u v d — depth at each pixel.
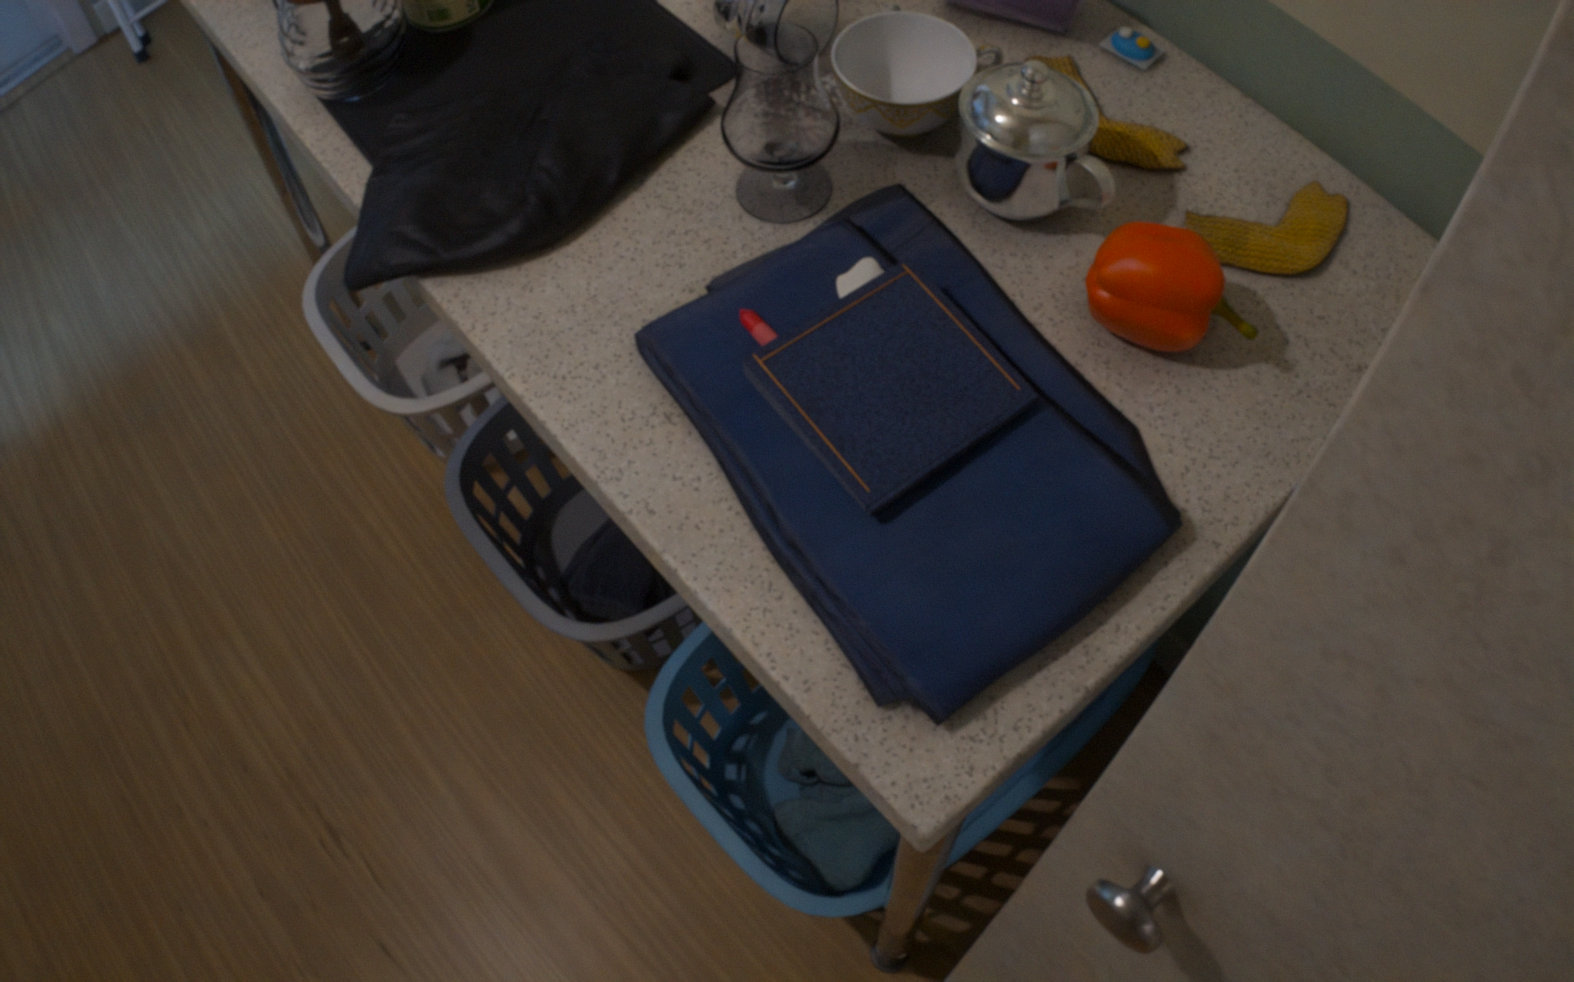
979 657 0.641
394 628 1.649
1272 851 0.381
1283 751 0.337
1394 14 0.727
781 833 1.490
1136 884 0.481
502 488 1.596
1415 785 0.288
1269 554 0.286
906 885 0.922
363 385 1.544
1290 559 0.280
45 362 1.900
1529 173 0.162
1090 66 0.885
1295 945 0.411
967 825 1.463
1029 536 0.669
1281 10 0.808
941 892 1.466
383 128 0.868
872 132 0.850
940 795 0.625
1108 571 0.661
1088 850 0.535
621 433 0.734
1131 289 0.707
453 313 0.782
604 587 1.606
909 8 0.919
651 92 0.848
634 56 0.886
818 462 0.706
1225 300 0.725
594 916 1.458
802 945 1.438
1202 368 0.749
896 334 0.719
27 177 2.143
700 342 0.740
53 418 1.840
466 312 0.782
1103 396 0.737
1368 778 0.306
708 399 0.724
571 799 1.532
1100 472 0.686
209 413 1.832
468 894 1.470
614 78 0.855
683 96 0.849
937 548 0.670
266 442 1.802
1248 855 0.399
